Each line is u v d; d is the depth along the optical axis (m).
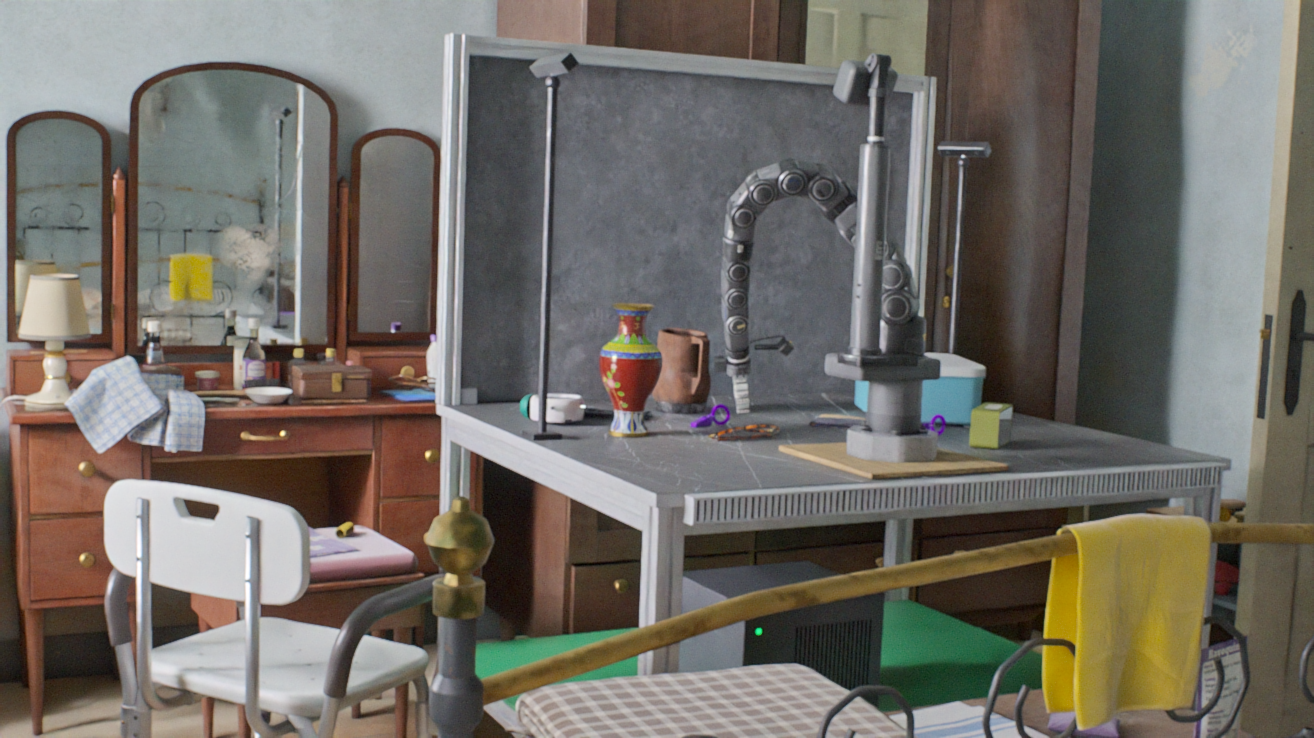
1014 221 4.122
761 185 2.683
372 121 3.912
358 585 3.173
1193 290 4.405
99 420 3.241
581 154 3.408
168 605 3.822
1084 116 4.180
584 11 3.500
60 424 3.237
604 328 3.484
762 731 1.602
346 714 3.556
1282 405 2.985
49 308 3.215
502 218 3.340
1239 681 1.861
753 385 3.683
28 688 3.627
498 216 3.335
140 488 2.405
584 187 3.420
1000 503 2.709
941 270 4.022
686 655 3.025
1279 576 3.038
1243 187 4.229
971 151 3.599
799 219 3.688
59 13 3.546
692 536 3.777
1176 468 2.844
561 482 2.736
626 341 2.927
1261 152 4.169
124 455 3.305
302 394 3.522
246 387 3.554
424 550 3.642
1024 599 4.290
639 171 3.478
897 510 2.555
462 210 3.254
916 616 3.736
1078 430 3.279
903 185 3.816
